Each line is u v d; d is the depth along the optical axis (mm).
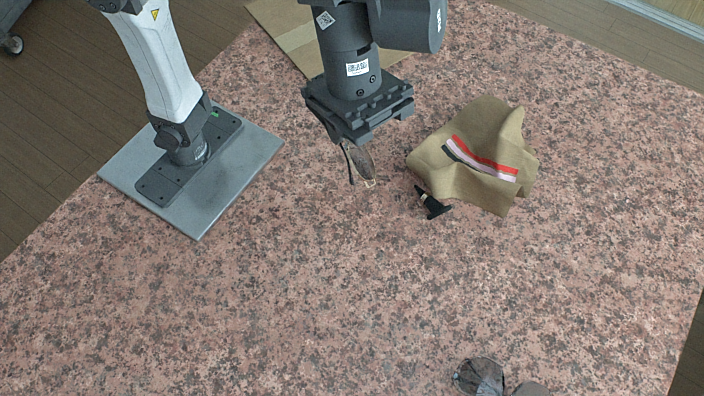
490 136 884
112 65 1999
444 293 774
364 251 806
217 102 946
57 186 1733
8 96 1921
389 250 807
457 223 831
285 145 901
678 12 2182
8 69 1987
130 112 1888
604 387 710
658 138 918
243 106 942
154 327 745
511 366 723
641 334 746
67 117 1875
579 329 749
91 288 772
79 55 2024
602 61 1006
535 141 911
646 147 908
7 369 712
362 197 853
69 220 827
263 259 798
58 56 2021
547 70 993
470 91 965
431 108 944
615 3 2203
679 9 2191
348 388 707
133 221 827
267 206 843
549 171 881
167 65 644
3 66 1995
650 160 894
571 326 751
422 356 729
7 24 1912
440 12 456
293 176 871
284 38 1020
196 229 808
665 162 893
